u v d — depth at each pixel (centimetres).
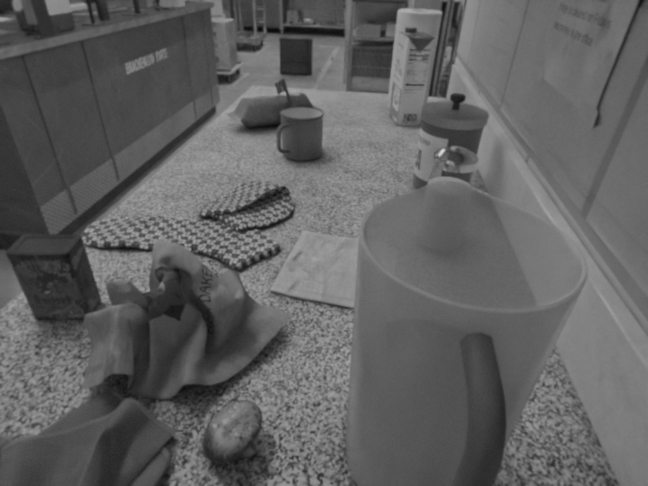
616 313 35.4
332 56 663.1
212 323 40.5
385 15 473.8
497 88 82.5
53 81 194.2
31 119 183.9
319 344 43.5
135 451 32.1
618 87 41.6
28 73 179.8
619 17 42.2
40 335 43.4
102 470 30.0
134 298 41.7
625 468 32.1
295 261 54.3
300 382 39.5
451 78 121.6
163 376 37.9
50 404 36.9
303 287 50.3
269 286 50.9
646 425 30.3
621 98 41.0
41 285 42.7
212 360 40.9
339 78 540.8
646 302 34.8
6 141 177.1
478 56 100.8
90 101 220.2
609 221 40.7
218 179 75.0
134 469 31.3
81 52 210.5
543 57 60.2
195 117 349.1
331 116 107.8
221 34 483.6
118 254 55.4
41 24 181.3
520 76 69.8
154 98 282.9
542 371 41.6
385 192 72.9
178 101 317.5
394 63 109.2
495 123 77.3
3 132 175.0
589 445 35.4
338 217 65.3
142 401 37.4
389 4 467.9
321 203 68.9
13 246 41.6
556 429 36.5
